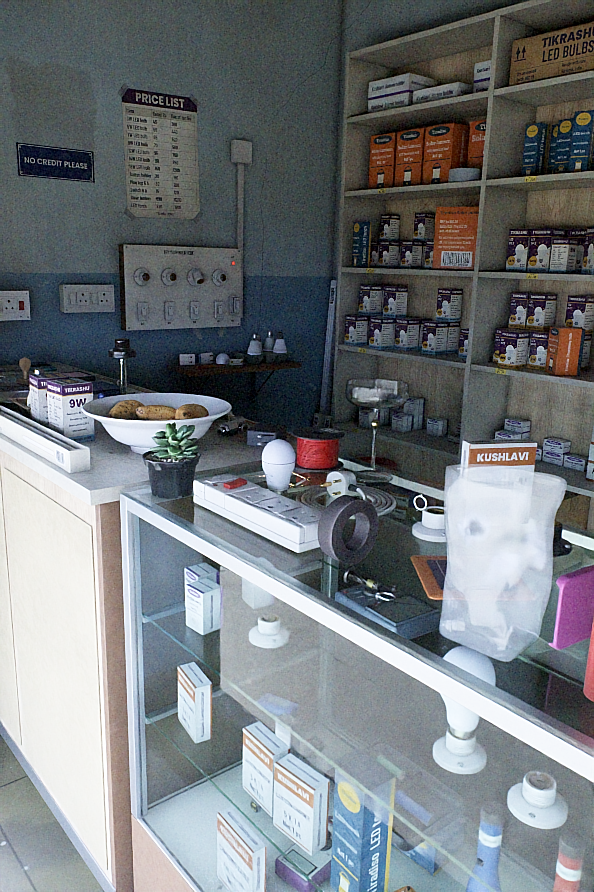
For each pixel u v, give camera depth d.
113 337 2.661
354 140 2.764
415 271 2.568
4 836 1.628
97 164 2.493
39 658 1.508
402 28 2.773
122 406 1.393
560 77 2.063
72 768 1.440
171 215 2.704
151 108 2.571
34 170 2.367
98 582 1.216
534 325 2.413
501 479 1.013
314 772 0.967
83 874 1.533
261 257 2.997
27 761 1.692
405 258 2.739
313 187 3.089
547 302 2.375
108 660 1.240
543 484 2.465
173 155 2.660
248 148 2.818
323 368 3.260
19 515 1.480
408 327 2.752
